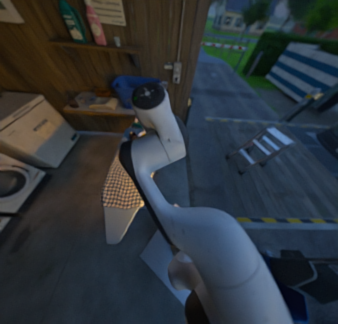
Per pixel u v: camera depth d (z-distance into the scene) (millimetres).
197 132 2557
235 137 2561
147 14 944
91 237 1284
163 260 716
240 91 4170
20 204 1311
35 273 1087
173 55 1175
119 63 1241
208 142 2389
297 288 808
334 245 1437
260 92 4269
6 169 1157
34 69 1301
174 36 1054
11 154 1388
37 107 1426
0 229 1157
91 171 1769
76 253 1194
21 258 1139
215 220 157
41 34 1054
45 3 903
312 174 2101
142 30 1024
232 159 2162
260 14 11076
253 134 2683
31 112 1366
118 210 702
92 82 1417
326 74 3068
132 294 1057
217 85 4338
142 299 1044
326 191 1906
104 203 716
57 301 999
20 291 1015
